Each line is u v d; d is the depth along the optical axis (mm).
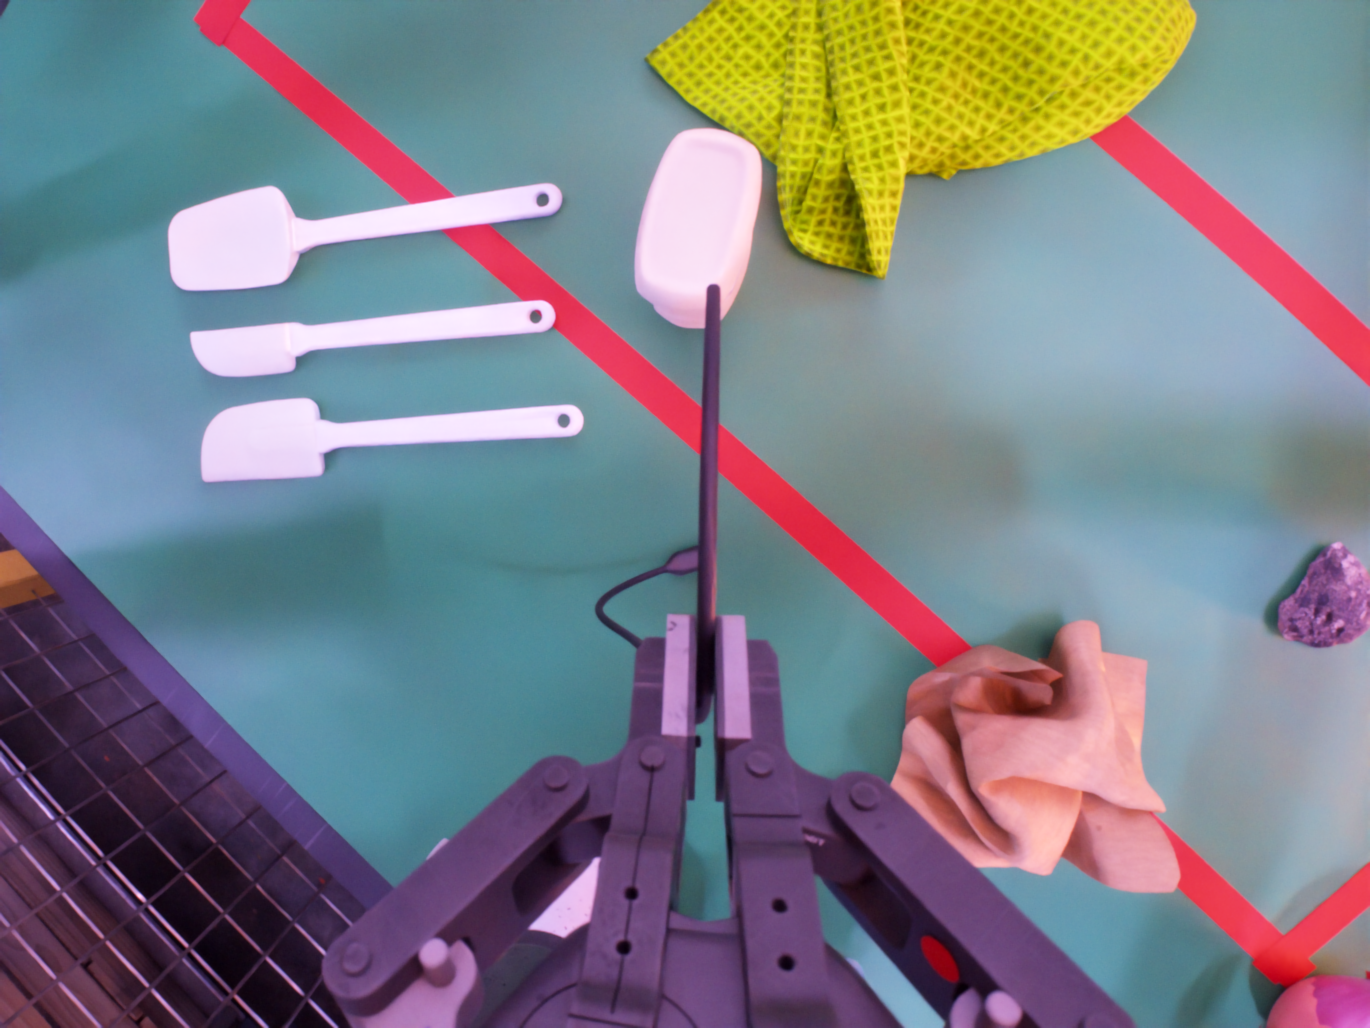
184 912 1690
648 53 452
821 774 468
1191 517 408
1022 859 371
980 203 418
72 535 580
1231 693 410
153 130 532
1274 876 412
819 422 450
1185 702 416
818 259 432
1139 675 417
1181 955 428
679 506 473
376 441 506
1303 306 384
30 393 578
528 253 480
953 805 430
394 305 503
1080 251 409
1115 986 438
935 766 419
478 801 523
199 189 528
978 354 426
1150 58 353
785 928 123
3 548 1705
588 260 472
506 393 491
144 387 553
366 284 506
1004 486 429
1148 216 399
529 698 507
